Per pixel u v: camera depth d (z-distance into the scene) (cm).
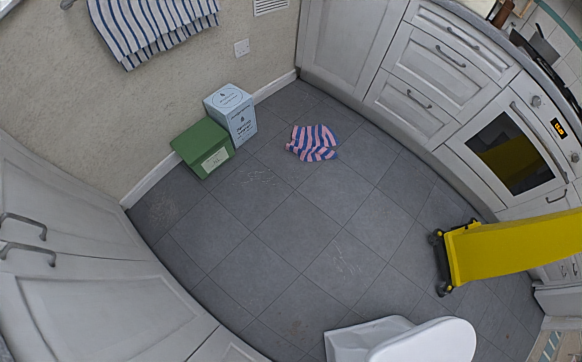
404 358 39.9
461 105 68.8
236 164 107.0
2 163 16.4
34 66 19.3
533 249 39.5
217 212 96.6
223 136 90.1
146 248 70.6
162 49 50.0
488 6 33.9
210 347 44.8
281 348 73.3
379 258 92.5
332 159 111.8
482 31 37.8
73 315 17.8
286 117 121.2
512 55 34.9
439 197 107.5
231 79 93.3
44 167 35.7
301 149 106.8
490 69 46.8
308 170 108.3
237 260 88.6
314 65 111.3
